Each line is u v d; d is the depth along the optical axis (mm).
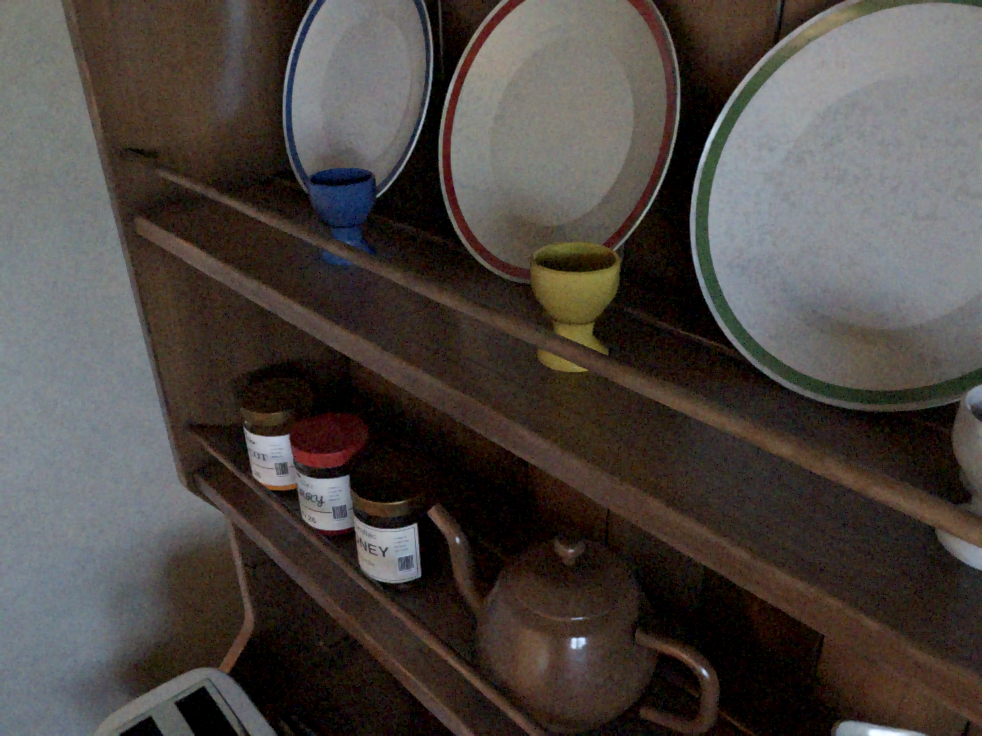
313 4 752
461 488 841
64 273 1072
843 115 440
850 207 439
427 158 733
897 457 392
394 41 696
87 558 1233
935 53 404
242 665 1023
